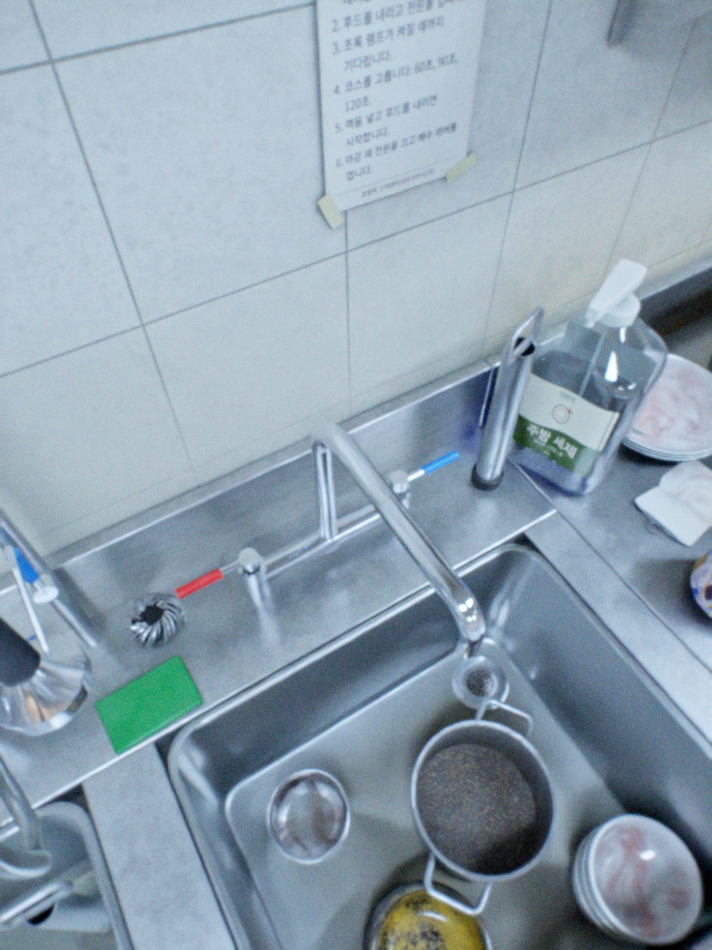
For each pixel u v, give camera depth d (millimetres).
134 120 430
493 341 841
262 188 514
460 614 481
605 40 591
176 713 688
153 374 587
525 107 597
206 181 486
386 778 914
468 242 684
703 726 686
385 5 460
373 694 958
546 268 790
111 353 548
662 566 800
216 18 414
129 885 603
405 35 484
